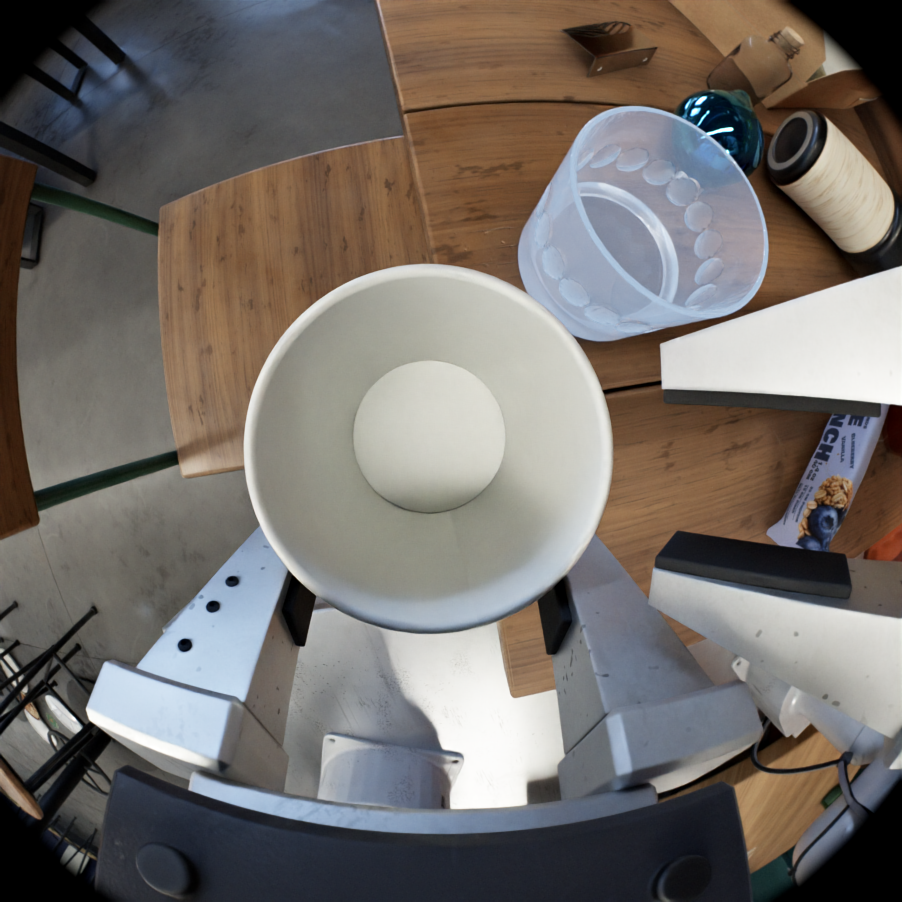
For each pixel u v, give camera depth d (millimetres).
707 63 173
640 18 167
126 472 406
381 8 168
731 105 128
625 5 165
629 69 177
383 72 823
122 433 944
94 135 790
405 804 252
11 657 1057
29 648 1055
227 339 478
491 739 322
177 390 485
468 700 314
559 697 69
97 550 990
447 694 312
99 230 855
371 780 273
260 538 78
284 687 65
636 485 214
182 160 840
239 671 52
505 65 179
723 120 134
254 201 453
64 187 815
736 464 214
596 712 52
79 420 934
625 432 210
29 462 946
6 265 205
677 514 217
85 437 942
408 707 314
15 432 237
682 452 212
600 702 52
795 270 198
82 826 1355
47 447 941
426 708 314
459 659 308
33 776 389
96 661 1051
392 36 173
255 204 454
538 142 187
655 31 169
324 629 302
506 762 327
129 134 807
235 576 68
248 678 51
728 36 145
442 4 168
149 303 899
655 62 175
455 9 169
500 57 177
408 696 312
